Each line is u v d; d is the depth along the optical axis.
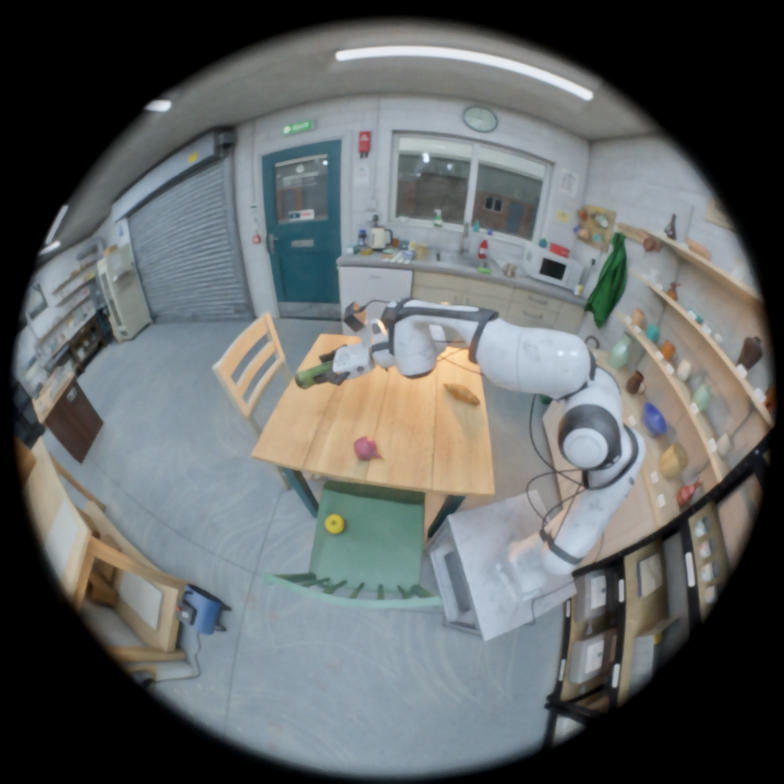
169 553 0.962
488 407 2.001
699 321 0.476
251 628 0.798
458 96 0.941
